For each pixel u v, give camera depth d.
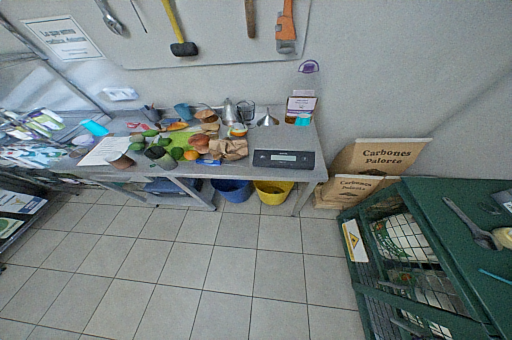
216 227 1.372
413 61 0.712
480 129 0.811
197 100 1.002
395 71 0.754
